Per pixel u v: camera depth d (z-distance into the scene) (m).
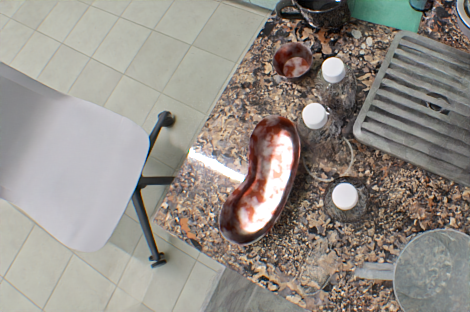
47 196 0.957
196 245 0.500
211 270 1.317
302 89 0.580
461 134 0.538
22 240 1.373
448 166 0.522
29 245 1.364
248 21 1.712
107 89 1.624
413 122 0.548
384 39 0.606
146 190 1.439
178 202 0.524
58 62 1.705
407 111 0.555
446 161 0.508
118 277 1.311
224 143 0.554
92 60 1.692
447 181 0.519
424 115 0.551
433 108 0.551
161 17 1.759
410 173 0.526
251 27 1.698
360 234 0.499
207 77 1.614
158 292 1.289
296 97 0.576
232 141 0.555
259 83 0.588
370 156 0.537
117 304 1.272
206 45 1.677
